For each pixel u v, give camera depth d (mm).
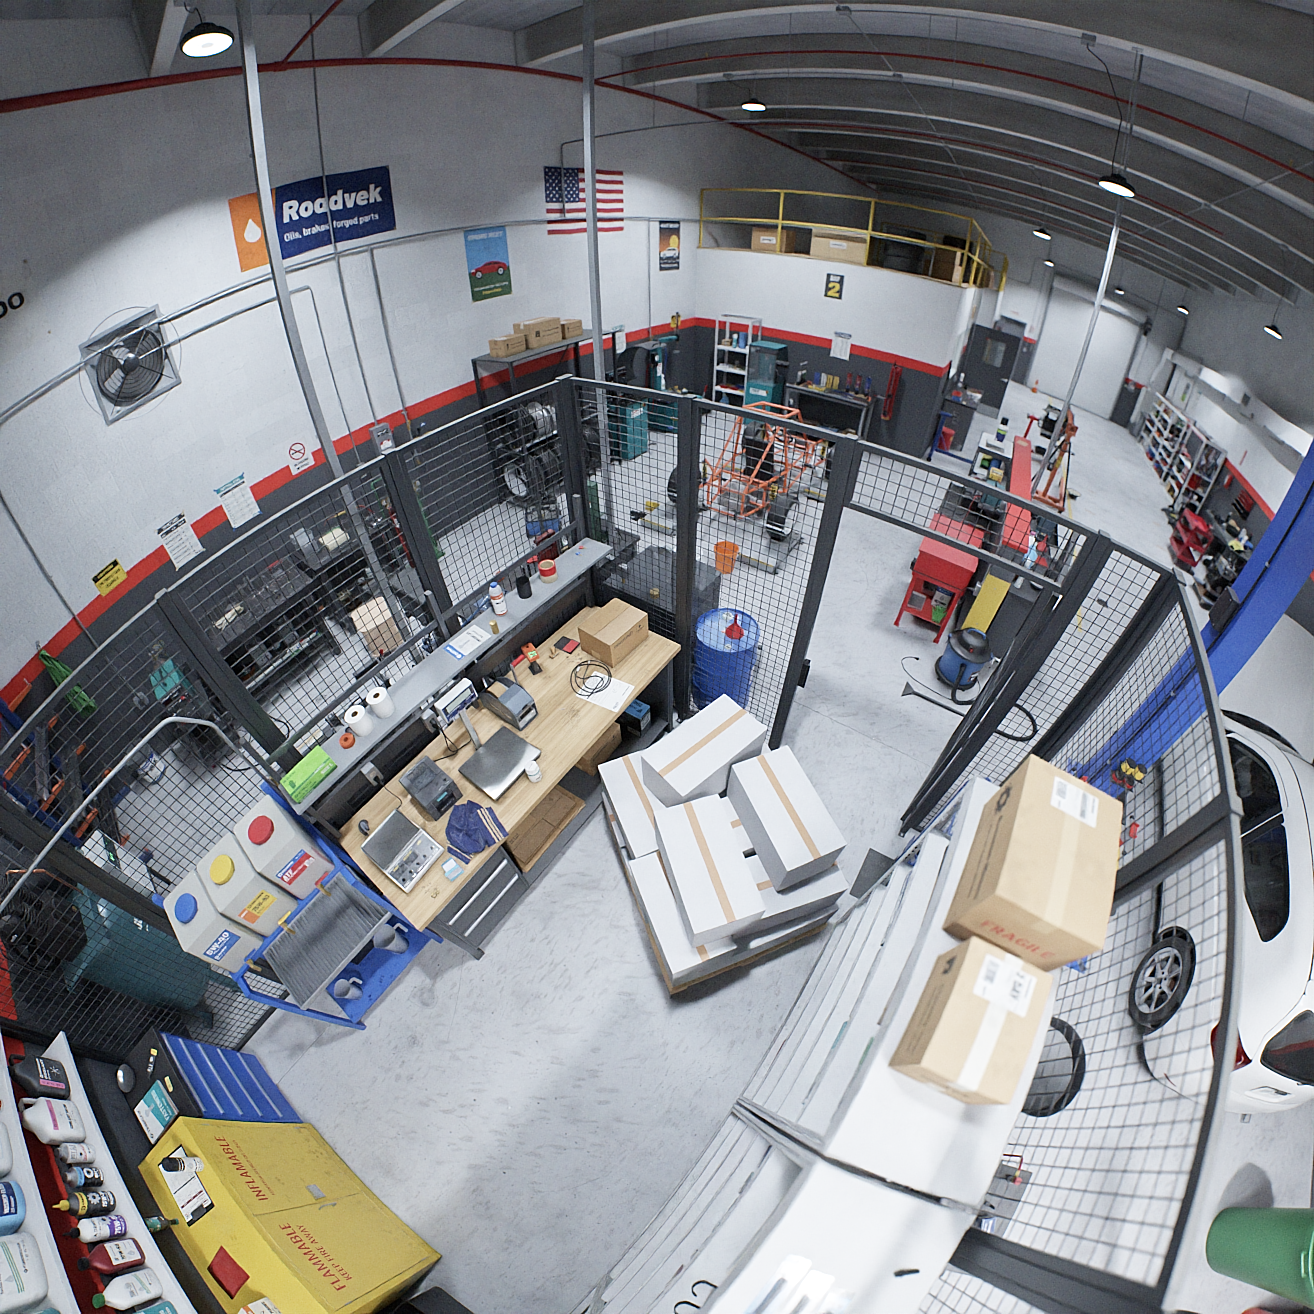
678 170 5623
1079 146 2960
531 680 2997
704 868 2087
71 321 1377
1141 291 8997
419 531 2102
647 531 5782
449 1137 1897
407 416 4593
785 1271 604
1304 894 1301
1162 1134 1486
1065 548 2401
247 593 3641
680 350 8016
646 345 6406
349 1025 2118
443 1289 1208
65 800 2106
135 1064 1085
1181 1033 1572
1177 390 9213
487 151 3456
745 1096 2116
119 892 1187
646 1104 2135
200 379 2613
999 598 3779
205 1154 883
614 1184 1811
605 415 3061
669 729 3826
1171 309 8674
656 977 2637
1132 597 5333
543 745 2679
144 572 2833
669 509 5941
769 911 2231
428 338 4317
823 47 2751
